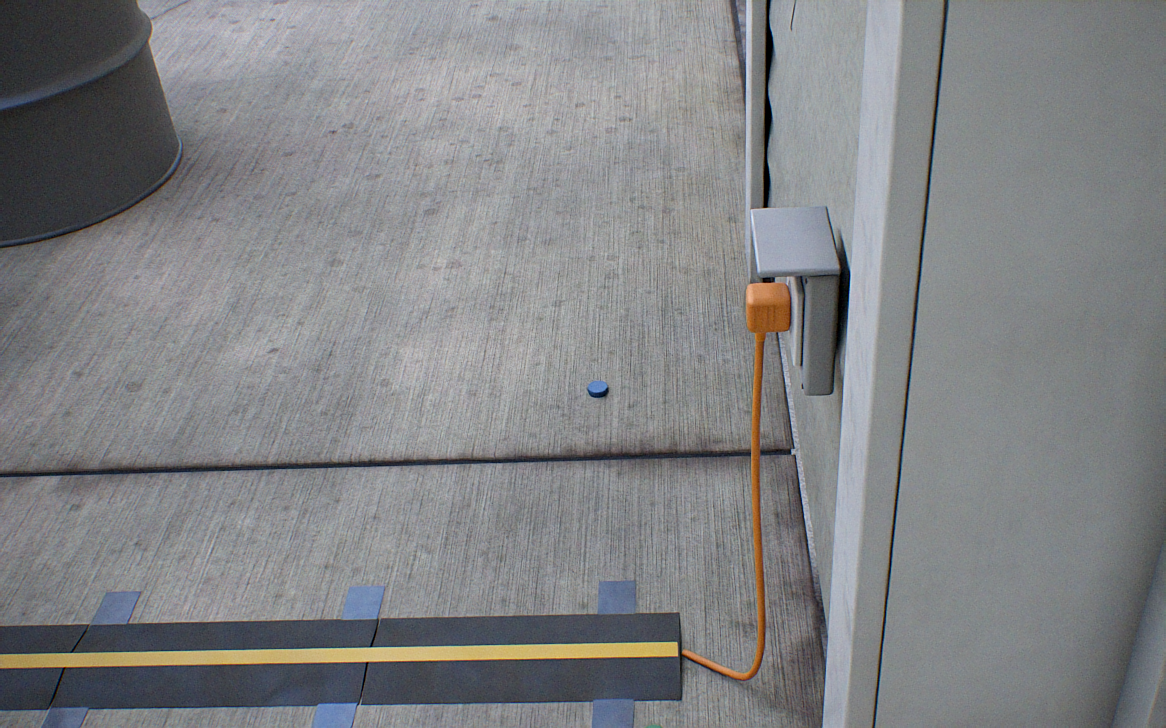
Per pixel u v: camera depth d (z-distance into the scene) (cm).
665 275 219.2
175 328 216.1
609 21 320.2
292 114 286.4
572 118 274.3
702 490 173.1
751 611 154.5
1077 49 64.7
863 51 101.3
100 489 182.2
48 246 243.3
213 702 148.4
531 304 214.6
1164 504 83.2
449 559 165.5
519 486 176.4
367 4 343.1
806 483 152.3
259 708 147.5
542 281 220.4
